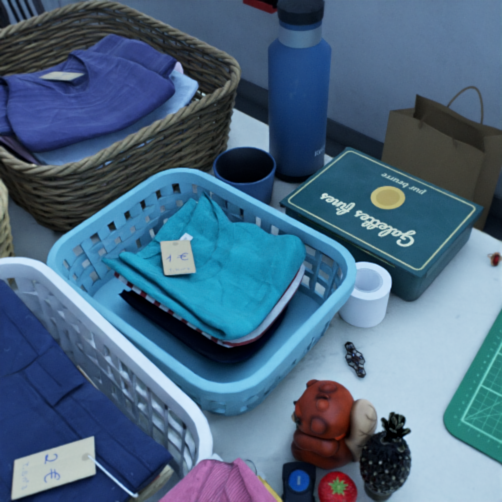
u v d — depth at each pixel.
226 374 0.662
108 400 0.507
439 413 0.627
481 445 0.598
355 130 2.128
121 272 0.642
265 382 0.564
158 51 1.000
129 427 0.486
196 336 0.691
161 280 0.649
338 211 0.767
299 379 0.660
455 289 0.744
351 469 0.587
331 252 0.680
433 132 1.645
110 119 0.842
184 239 0.726
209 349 0.674
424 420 0.622
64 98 0.879
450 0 1.635
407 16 1.751
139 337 0.594
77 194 0.750
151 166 0.814
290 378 0.661
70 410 0.505
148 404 0.561
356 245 0.727
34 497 0.453
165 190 0.783
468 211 0.761
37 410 0.515
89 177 0.742
